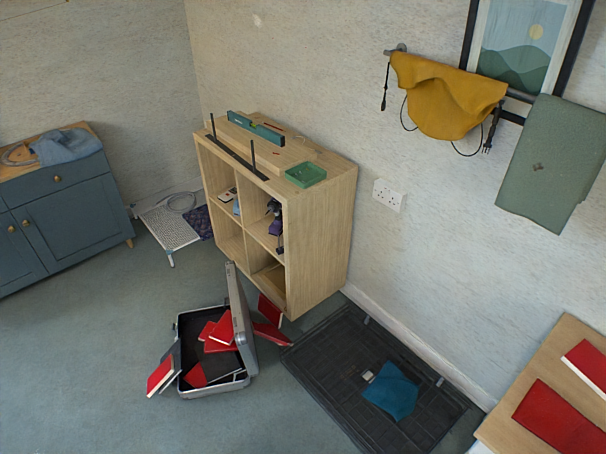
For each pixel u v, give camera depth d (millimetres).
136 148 2437
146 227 2574
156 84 2300
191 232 2531
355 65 1363
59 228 1971
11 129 1891
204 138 1737
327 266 1802
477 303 1402
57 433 1512
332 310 2034
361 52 1314
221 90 2255
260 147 1584
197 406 1628
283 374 1749
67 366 1762
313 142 1697
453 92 1009
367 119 1440
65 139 1874
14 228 1774
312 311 2030
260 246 1973
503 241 1198
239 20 1794
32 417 1559
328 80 1509
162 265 2295
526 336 1279
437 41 1073
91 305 2054
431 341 1724
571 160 831
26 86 1836
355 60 1352
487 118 1061
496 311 1343
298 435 1534
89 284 2173
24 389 1659
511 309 1285
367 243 1788
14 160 1766
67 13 1784
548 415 853
